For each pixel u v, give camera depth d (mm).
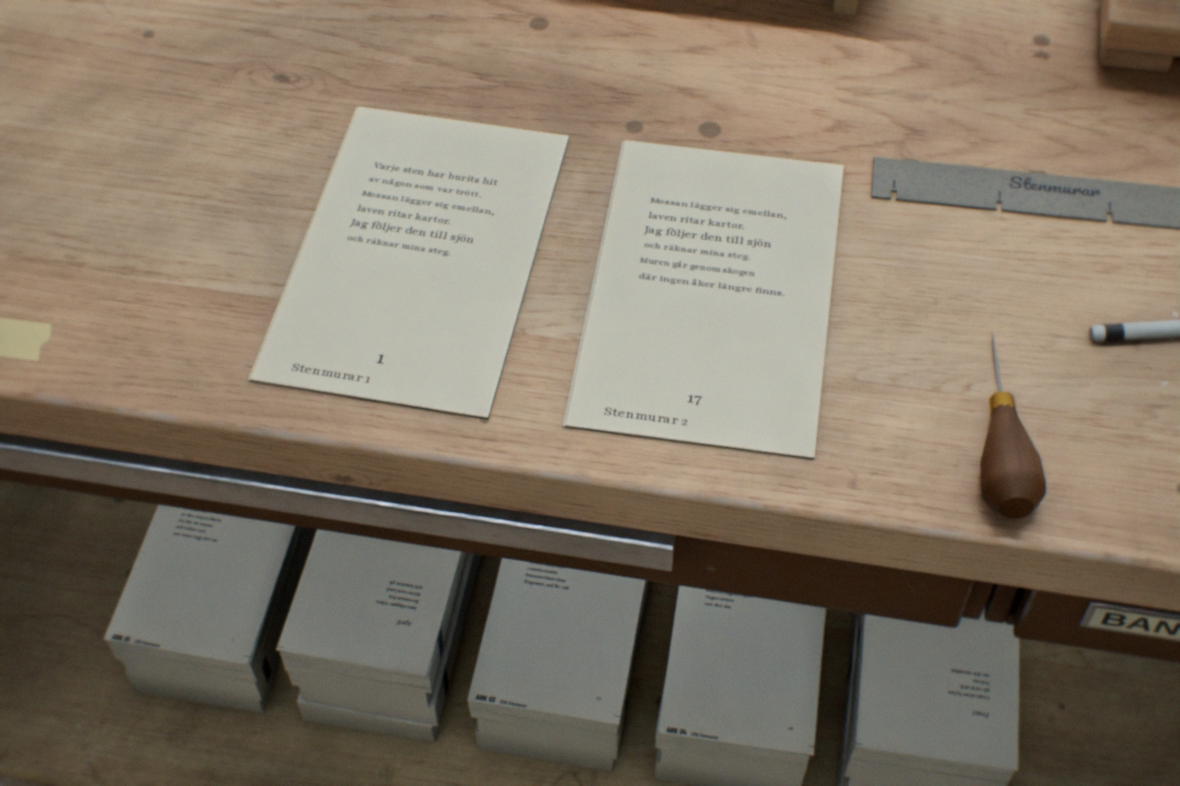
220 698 1445
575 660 1372
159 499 985
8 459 908
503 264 890
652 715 1453
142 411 837
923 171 930
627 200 918
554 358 856
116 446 864
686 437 824
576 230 907
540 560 963
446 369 849
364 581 1378
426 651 1340
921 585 911
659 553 866
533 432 828
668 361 852
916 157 939
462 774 1421
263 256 896
